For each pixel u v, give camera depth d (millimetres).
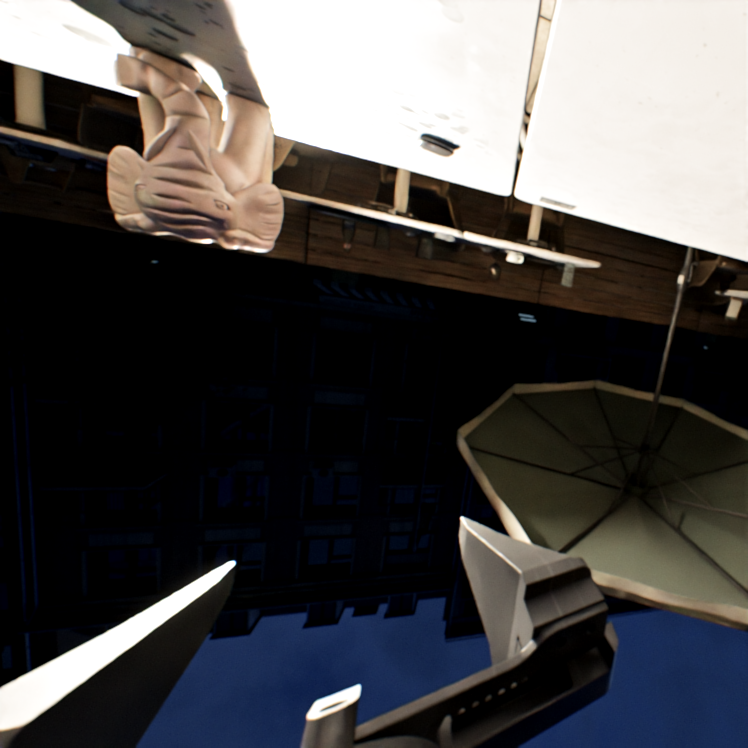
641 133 236
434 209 2869
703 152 246
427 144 335
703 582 1630
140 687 91
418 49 190
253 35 210
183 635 105
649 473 3002
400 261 2870
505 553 135
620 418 3669
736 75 160
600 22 145
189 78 277
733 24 132
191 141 265
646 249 3521
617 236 3399
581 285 3388
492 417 2799
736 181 287
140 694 91
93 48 280
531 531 1681
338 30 188
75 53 298
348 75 238
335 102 291
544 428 3053
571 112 227
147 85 254
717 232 487
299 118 353
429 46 186
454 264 3001
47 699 71
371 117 309
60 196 2212
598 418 3578
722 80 166
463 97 236
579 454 2926
